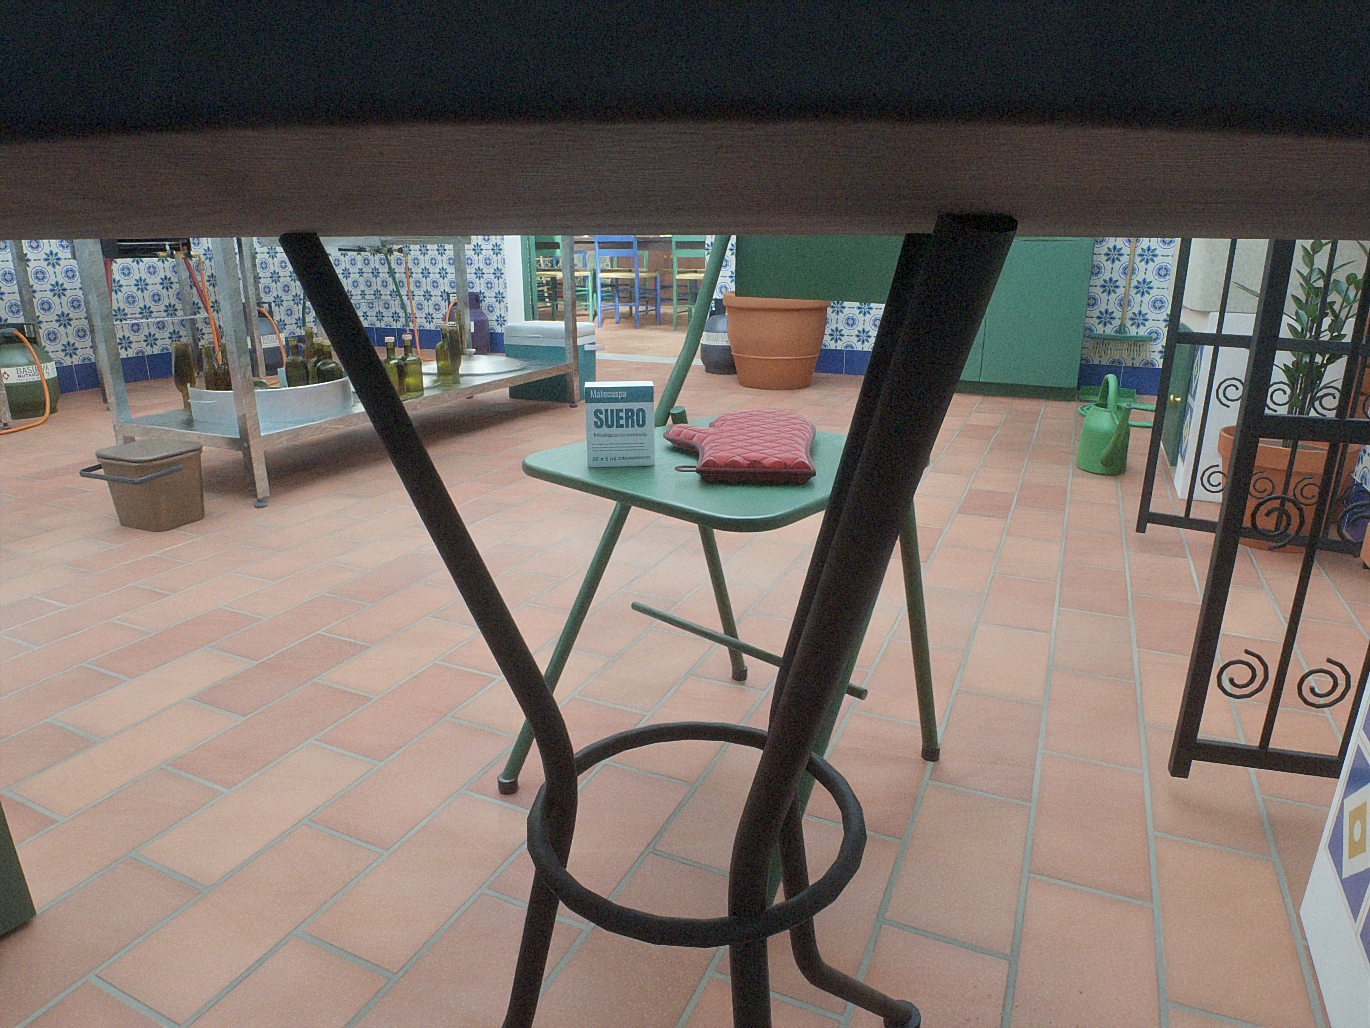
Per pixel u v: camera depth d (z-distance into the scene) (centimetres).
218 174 7.5
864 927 90.3
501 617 44.4
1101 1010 79.6
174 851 100.8
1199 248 226.2
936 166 7.1
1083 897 94.0
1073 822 106.6
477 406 381.1
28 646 152.7
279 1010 79.6
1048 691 138.4
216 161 6.3
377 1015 79.4
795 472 87.3
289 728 127.6
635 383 94.6
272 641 155.7
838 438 109.5
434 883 96.6
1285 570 189.4
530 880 97.2
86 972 83.0
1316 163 6.1
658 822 107.3
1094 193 10.3
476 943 88.1
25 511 232.1
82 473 211.2
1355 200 10.2
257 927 89.6
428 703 135.0
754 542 208.0
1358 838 77.6
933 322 19.7
